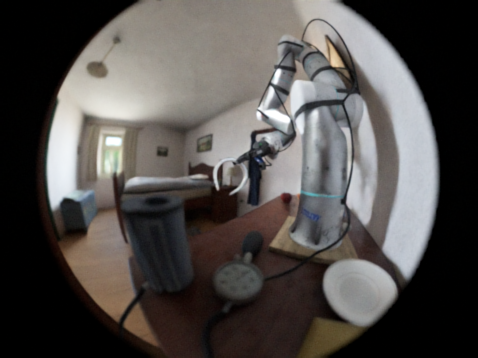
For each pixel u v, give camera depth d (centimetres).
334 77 17.3
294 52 27.2
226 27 46.7
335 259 13.2
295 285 11.5
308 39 45.2
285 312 7.1
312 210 20.8
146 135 255.0
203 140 286.7
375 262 7.9
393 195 10.5
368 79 12.0
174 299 8.4
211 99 178.6
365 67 10.3
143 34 29.6
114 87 78.0
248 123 198.2
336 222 17.7
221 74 116.1
